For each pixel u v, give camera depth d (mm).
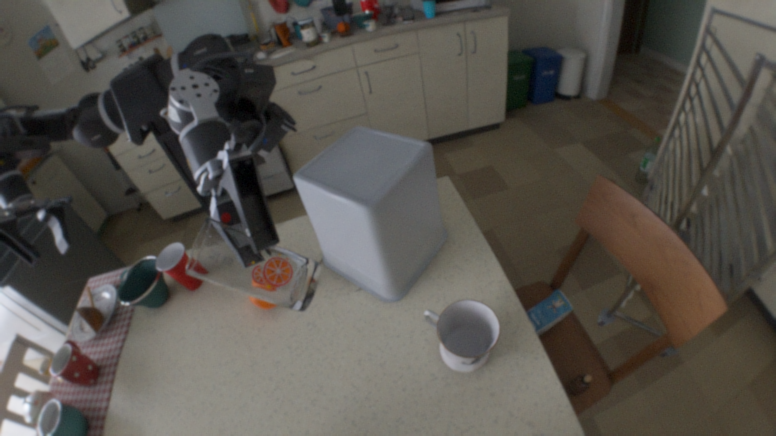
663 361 897
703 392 752
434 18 1542
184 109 286
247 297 638
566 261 732
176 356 558
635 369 520
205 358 546
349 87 1745
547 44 2275
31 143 334
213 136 291
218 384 503
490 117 2052
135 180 1831
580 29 2134
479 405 408
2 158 287
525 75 2155
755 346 754
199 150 284
